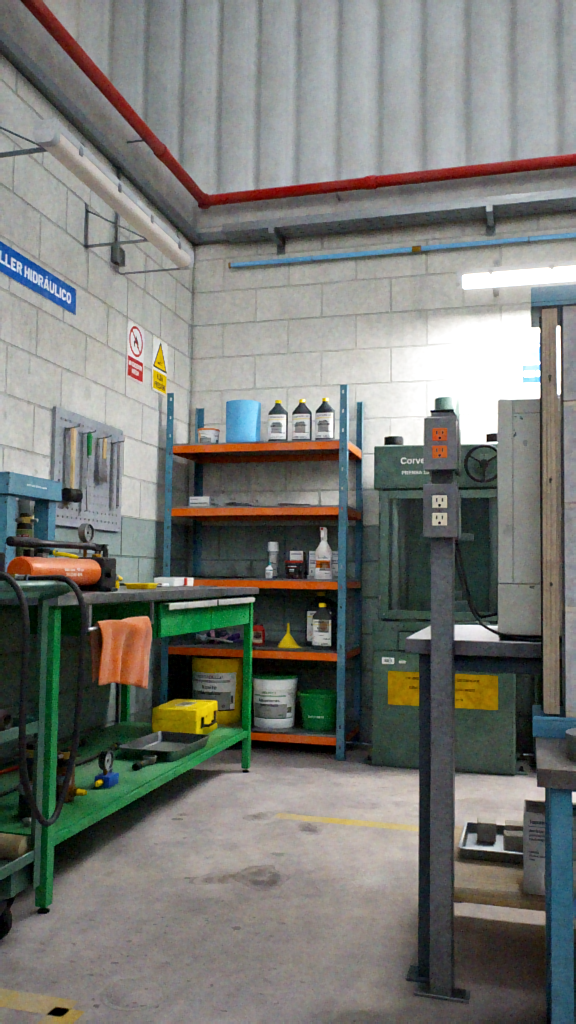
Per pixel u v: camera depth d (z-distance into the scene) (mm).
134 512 4346
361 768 4069
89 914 2296
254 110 5190
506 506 1967
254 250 5028
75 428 3748
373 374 4787
